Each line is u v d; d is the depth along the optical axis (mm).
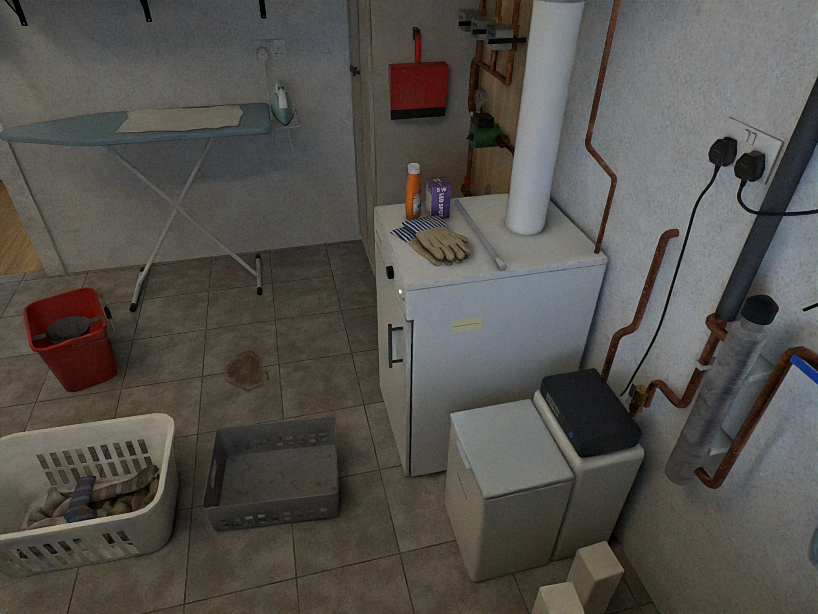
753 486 1200
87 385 2318
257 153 2898
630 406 1466
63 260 2982
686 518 1441
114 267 3077
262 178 2984
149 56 2517
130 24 2427
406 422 1784
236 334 2623
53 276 2999
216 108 2575
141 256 3078
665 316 1411
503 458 1506
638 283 1502
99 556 1693
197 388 2334
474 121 2094
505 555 1624
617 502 1600
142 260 3093
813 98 886
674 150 1295
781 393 1095
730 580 1311
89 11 2364
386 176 2582
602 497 1560
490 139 2099
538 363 1769
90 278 2987
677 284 1349
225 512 1743
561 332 1709
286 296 2875
